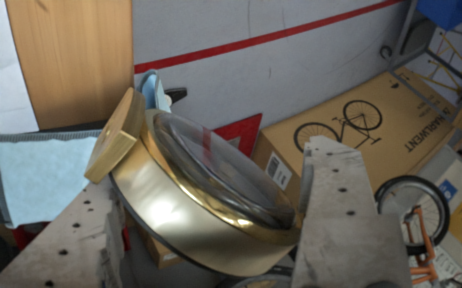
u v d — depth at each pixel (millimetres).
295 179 1717
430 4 1838
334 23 1842
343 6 1812
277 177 1879
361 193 65
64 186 161
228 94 1714
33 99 198
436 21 1802
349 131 1959
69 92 207
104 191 80
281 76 1839
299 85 1965
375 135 1908
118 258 71
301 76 1930
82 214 69
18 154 156
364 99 2219
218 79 1630
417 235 1462
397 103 2158
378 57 2316
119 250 72
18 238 1180
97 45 200
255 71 1720
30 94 195
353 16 1903
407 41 2078
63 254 55
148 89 223
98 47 201
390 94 2250
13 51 178
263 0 1522
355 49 2087
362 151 1803
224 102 1731
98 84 213
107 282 54
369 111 2109
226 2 1438
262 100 1867
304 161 87
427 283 1110
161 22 1348
